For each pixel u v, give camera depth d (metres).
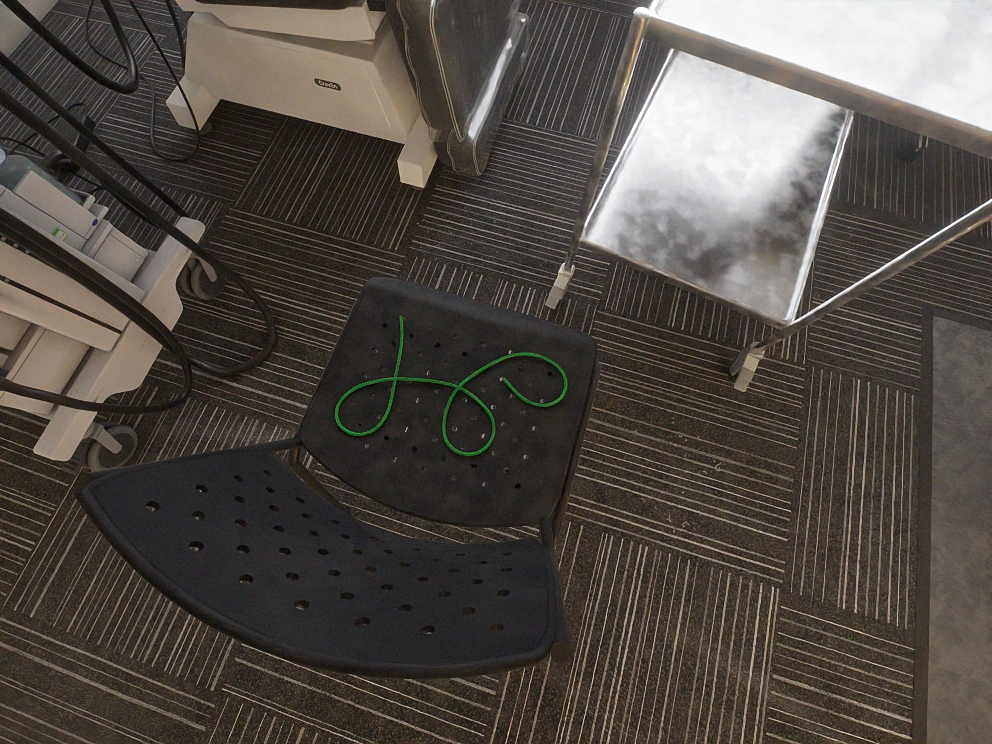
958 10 0.599
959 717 0.972
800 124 1.183
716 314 1.276
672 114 1.193
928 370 1.221
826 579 1.062
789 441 1.164
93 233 0.961
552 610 0.372
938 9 0.599
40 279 0.835
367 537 0.527
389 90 1.212
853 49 0.575
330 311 1.280
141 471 0.406
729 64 0.575
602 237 1.075
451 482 0.702
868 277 0.770
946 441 1.160
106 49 1.604
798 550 1.082
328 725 0.973
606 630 1.030
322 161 1.444
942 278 1.312
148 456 1.153
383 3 0.973
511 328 0.787
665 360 1.233
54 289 0.863
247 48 1.202
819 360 1.233
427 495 0.692
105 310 0.976
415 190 1.409
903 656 1.012
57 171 1.431
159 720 0.975
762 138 1.168
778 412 1.188
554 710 0.982
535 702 0.986
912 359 1.234
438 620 0.368
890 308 1.282
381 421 0.730
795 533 1.094
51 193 0.862
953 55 0.573
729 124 1.183
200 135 1.479
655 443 1.163
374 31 1.034
